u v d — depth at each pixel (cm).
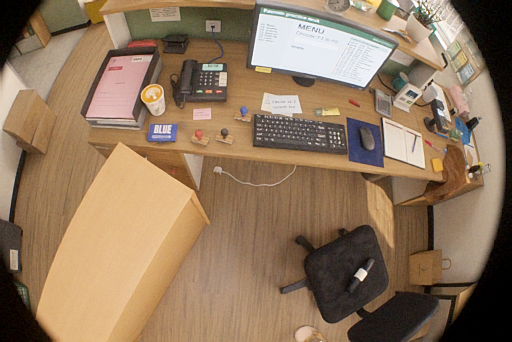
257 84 100.7
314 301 138.8
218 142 90.1
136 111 80.5
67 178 149.9
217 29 101.2
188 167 112.8
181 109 93.6
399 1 176.6
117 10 70.9
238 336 127.0
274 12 64.0
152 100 81.6
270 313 134.4
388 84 111.5
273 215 157.0
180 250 107.1
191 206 82.4
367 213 162.6
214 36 107.1
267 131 91.1
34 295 109.9
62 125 164.0
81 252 56.8
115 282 55.6
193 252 144.4
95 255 57.4
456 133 99.4
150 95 82.3
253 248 148.7
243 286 139.7
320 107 99.9
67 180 149.4
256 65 89.6
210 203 156.0
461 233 117.5
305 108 98.9
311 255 107.2
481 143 104.5
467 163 97.7
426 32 71.7
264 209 157.8
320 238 154.1
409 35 81.5
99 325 49.3
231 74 101.5
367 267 100.1
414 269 142.4
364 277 99.3
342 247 108.0
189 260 142.3
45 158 152.4
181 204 65.6
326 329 131.3
